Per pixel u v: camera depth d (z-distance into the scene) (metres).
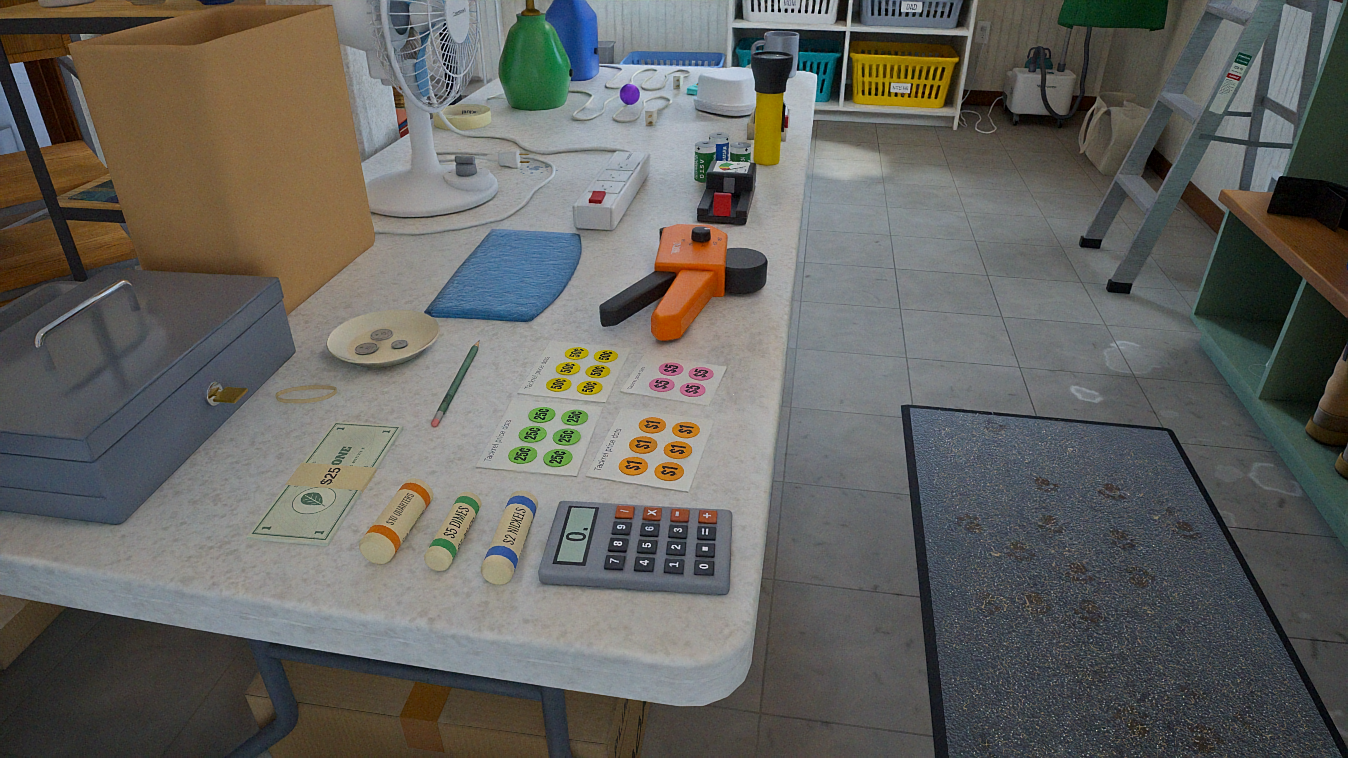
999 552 1.668
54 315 0.768
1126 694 1.375
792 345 2.400
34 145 1.860
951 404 2.138
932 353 2.360
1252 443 1.987
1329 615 1.520
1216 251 2.249
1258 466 1.909
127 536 0.637
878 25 4.212
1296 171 2.107
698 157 1.319
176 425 0.702
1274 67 2.810
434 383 0.827
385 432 0.750
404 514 0.628
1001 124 4.448
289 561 0.615
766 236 1.147
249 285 0.820
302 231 0.964
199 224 0.867
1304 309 1.844
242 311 0.781
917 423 2.055
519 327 0.925
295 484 0.686
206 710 1.360
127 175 0.850
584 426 0.761
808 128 1.615
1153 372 2.270
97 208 1.923
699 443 0.739
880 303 2.627
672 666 0.541
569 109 1.744
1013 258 2.927
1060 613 1.529
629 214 1.220
